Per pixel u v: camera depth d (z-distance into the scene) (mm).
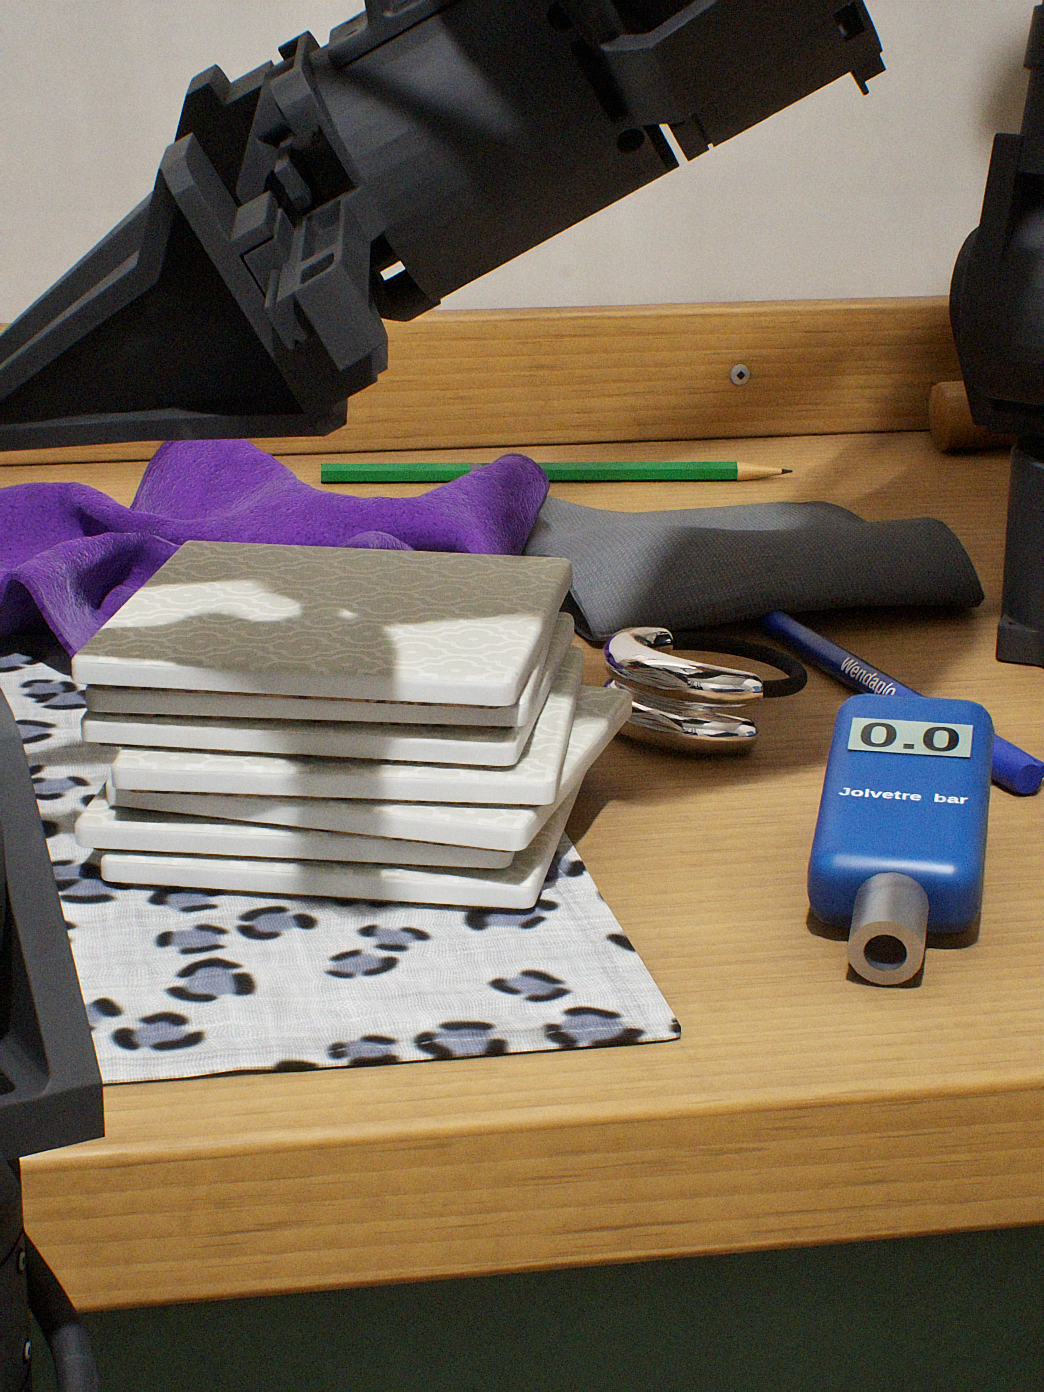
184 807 641
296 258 539
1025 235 764
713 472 1009
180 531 865
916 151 1069
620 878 658
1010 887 655
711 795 710
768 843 680
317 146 578
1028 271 760
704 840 681
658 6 547
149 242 551
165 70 1008
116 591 838
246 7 1006
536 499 888
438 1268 551
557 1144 547
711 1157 554
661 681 731
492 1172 546
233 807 638
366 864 639
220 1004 586
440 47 562
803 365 1069
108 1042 570
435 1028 577
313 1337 581
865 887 610
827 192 1068
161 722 636
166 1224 537
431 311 1047
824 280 1078
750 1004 593
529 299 1059
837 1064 566
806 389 1072
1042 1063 567
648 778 722
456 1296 585
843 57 568
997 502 987
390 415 1045
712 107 566
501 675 618
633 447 1060
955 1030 582
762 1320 600
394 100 563
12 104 1002
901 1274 603
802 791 713
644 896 648
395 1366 587
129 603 667
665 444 1065
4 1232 391
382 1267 548
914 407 1082
